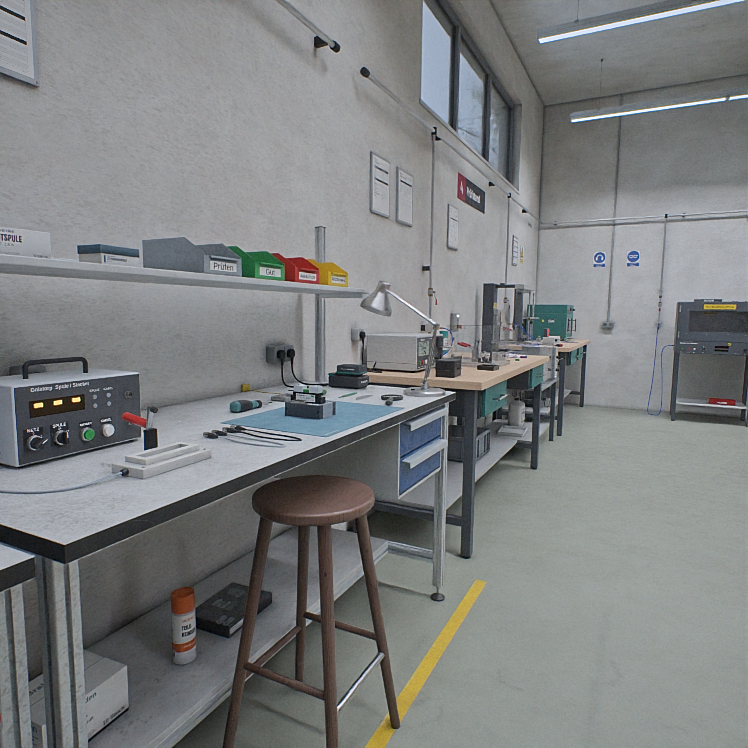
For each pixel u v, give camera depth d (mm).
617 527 3130
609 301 7082
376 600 1523
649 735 1580
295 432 1433
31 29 1360
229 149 2026
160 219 1764
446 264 4219
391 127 3221
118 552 1698
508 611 2231
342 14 2666
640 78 6359
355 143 2855
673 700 1725
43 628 781
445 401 2114
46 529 788
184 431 1439
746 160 6294
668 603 2307
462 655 1940
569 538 2968
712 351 6056
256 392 2150
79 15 1481
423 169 3695
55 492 948
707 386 6686
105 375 1240
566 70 6172
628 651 1974
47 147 1426
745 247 6377
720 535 3031
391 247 3321
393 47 3181
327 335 2723
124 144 1629
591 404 7321
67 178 1479
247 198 2131
